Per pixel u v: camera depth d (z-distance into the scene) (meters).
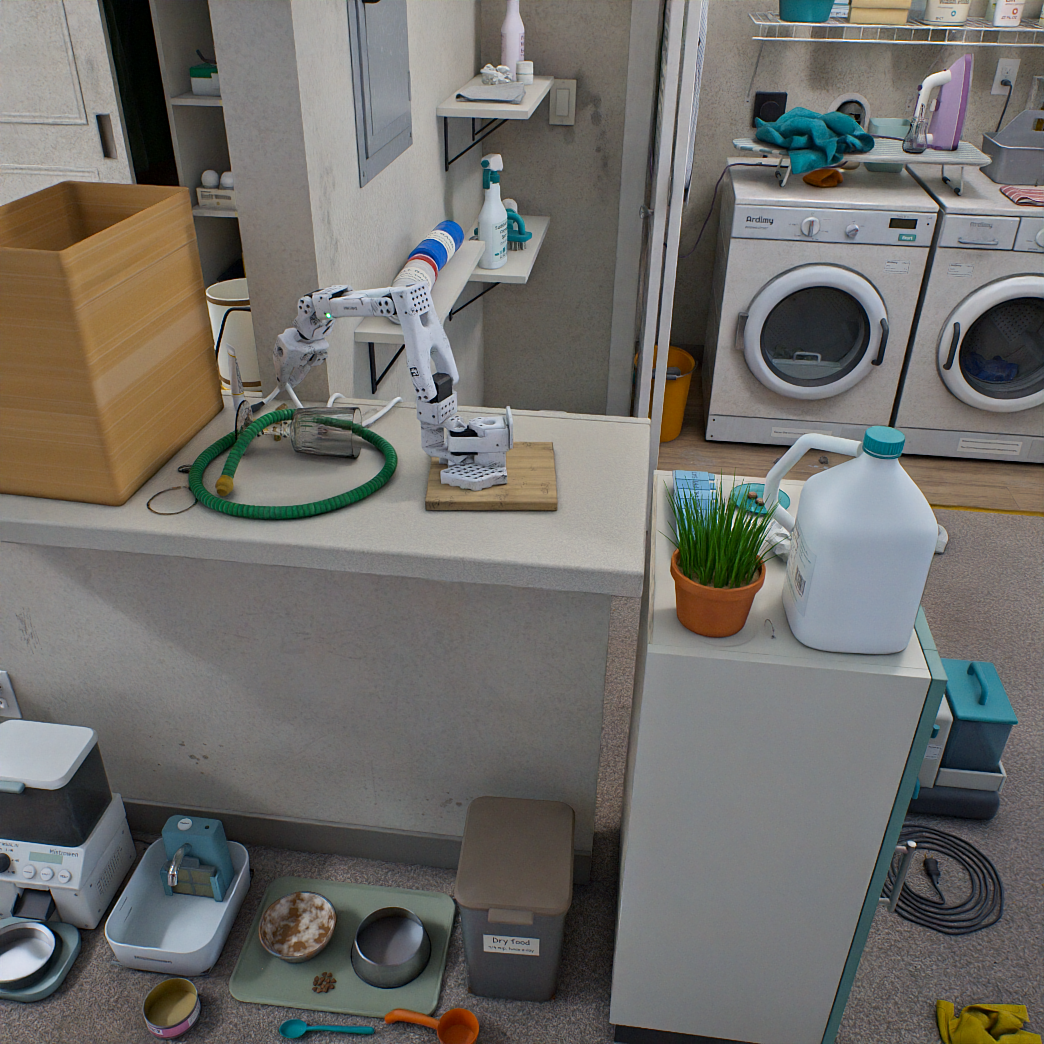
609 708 2.281
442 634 1.606
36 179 2.956
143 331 1.264
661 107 2.535
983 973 1.716
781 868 1.339
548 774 1.740
